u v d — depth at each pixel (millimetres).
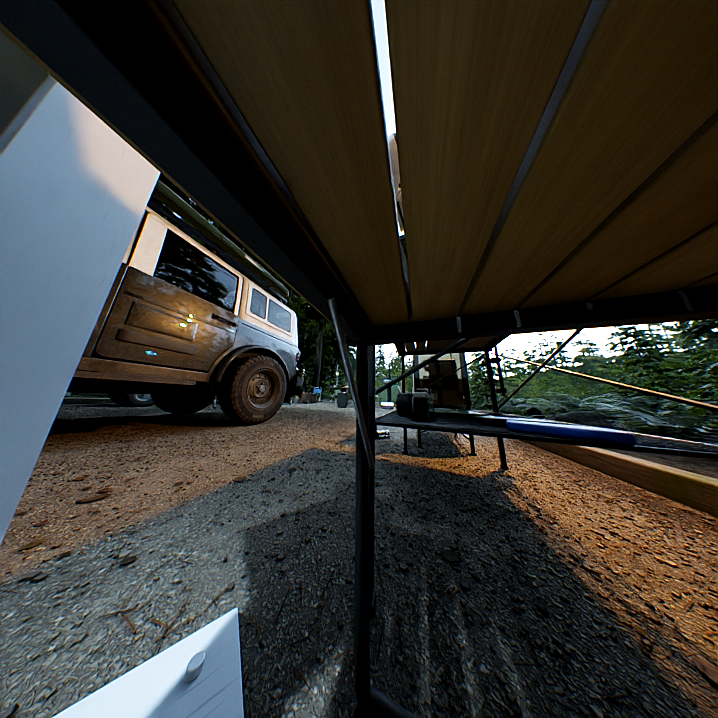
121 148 126
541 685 223
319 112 64
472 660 242
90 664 224
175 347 1453
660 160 72
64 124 90
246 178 77
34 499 538
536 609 306
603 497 703
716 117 63
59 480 651
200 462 873
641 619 298
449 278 146
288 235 102
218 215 80
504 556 410
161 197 1432
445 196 88
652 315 150
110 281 142
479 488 732
